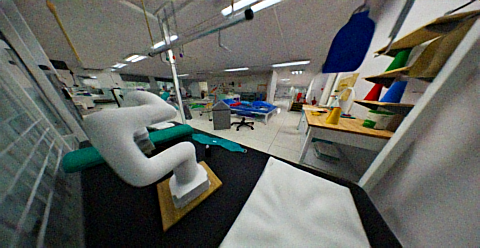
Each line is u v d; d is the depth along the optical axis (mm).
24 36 683
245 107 2740
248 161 567
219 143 735
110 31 1752
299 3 1094
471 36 317
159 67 4585
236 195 381
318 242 223
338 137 711
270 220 262
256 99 5815
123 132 203
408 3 255
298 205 295
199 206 342
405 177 514
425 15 616
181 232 278
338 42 323
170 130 801
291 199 313
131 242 257
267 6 1084
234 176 465
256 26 1501
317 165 852
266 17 1314
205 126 2196
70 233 386
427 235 400
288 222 259
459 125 390
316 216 267
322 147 945
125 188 395
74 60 3790
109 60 3644
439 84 362
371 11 1171
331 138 735
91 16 1392
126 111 218
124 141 201
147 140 416
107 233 272
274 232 238
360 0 1038
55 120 1187
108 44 2286
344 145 1119
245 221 262
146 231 277
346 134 683
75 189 551
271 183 371
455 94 420
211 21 1421
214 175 453
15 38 638
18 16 657
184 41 408
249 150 674
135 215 312
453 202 361
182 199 316
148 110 252
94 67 5040
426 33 481
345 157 971
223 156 604
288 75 5697
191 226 291
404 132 434
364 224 306
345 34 314
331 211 279
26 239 338
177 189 331
